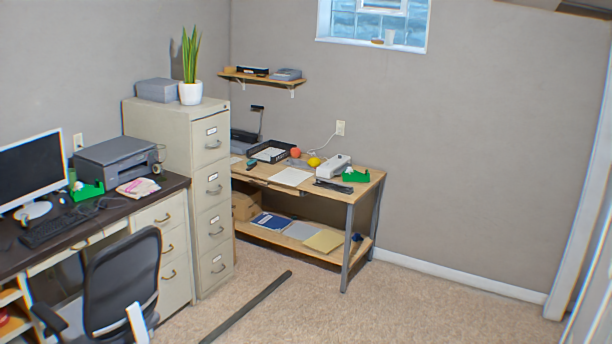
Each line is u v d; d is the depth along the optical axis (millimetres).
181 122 2598
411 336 2803
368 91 3279
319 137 3598
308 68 3454
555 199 2838
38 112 2288
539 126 2757
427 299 3180
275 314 2964
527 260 3062
